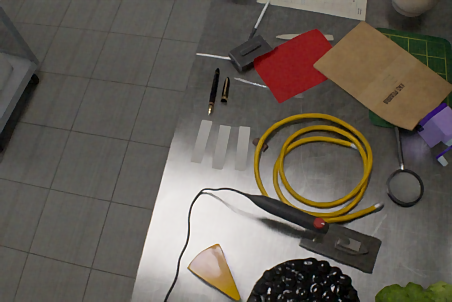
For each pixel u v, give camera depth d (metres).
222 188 0.885
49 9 2.358
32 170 1.957
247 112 1.026
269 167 0.968
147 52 2.204
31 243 1.819
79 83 2.143
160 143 1.993
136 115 2.056
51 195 1.905
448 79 1.045
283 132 1.002
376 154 0.973
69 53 2.223
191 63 2.167
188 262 0.888
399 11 1.132
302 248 0.893
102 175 1.937
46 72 2.181
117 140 2.006
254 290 0.793
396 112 1.001
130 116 2.055
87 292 1.728
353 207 0.924
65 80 2.154
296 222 0.836
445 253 0.875
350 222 0.911
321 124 1.007
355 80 1.047
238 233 0.910
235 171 0.967
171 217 0.928
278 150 0.984
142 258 0.894
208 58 1.092
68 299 1.717
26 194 1.910
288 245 0.896
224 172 0.967
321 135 0.996
